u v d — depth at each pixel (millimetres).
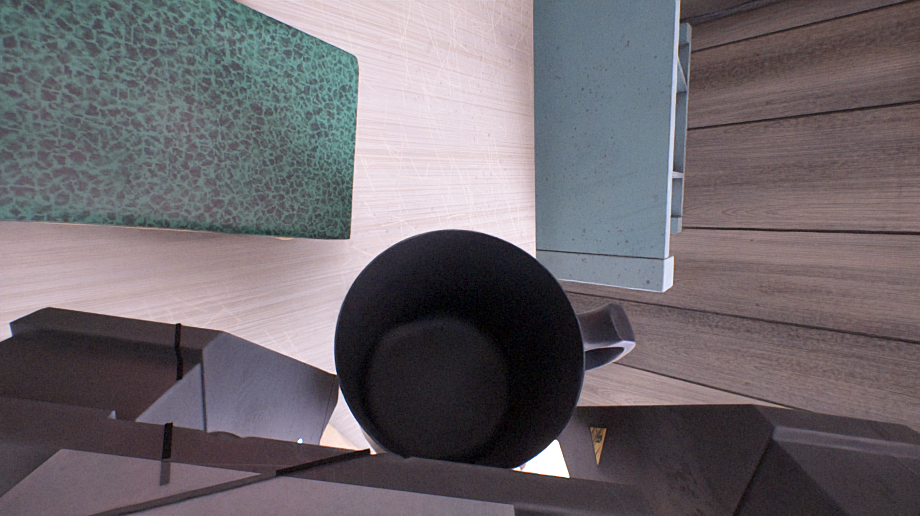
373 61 228
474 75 292
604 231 371
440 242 158
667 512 77
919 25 613
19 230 132
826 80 693
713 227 846
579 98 367
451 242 159
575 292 1084
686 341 908
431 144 266
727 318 847
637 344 985
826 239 724
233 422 65
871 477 52
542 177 405
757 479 59
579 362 139
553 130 389
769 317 799
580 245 389
